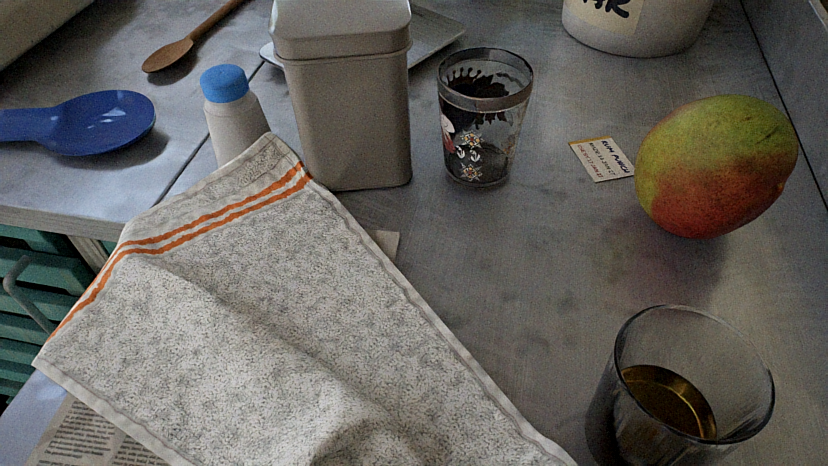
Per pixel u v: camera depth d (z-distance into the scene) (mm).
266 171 503
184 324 401
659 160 419
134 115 586
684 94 614
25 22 661
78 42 721
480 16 748
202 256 458
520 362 392
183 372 384
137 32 736
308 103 440
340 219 485
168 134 581
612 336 405
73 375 386
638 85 628
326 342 400
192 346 391
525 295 432
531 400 372
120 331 409
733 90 618
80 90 642
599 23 657
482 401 368
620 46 662
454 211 496
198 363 385
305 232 475
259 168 500
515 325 413
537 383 381
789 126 372
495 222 486
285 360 375
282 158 501
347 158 487
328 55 409
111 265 438
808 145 535
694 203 407
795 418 360
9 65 684
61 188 527
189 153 559
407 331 406
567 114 592
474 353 398
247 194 509
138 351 398
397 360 390
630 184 516
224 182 506
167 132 584
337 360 390
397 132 472
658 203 431
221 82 450
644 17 627
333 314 417
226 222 485
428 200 506
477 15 750
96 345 402
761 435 353
